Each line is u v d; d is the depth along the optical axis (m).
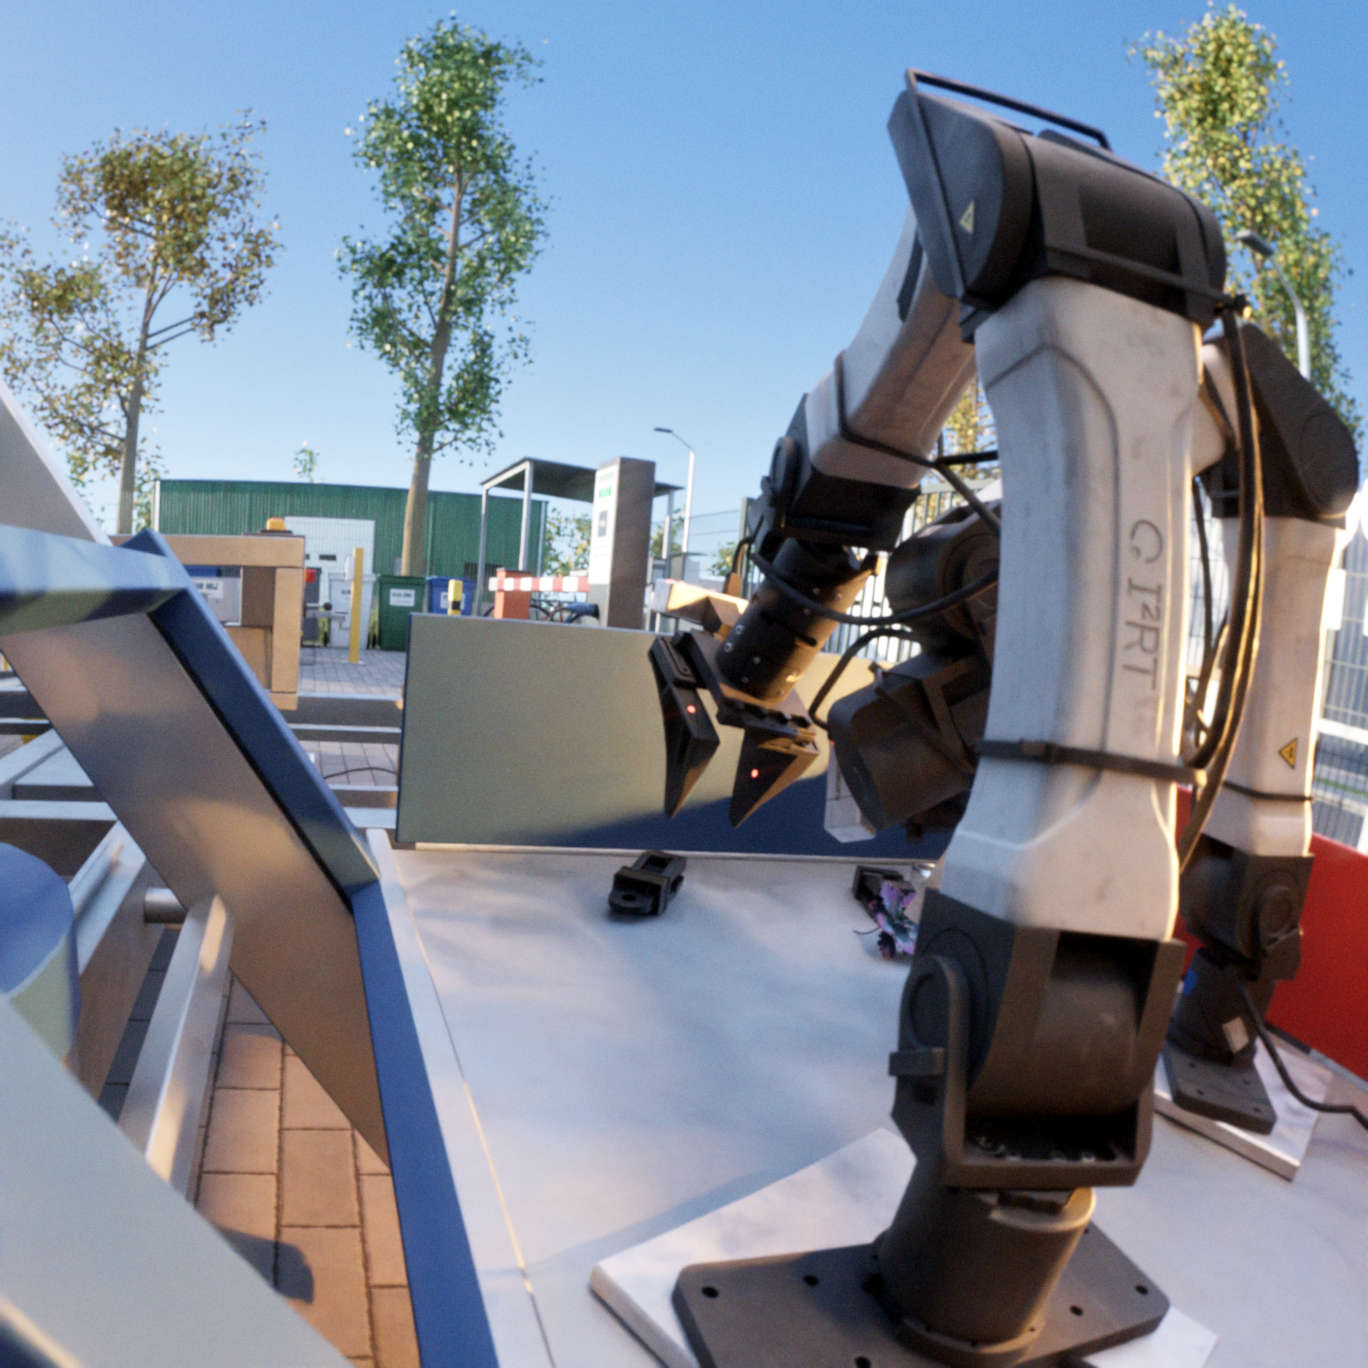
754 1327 0.243
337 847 0.655
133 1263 0.112
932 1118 0.222
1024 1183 0.209
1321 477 0.271
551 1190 0.347
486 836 0.819
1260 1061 0.402
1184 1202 0.304
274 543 1.743
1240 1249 0.264
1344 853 0.408
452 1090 0.385
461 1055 0.455
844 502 0.422
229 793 0.641
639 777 0.812
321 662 8.729
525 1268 0.302
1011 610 0.226
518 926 0.639
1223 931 0.374
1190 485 0.338
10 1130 0.105
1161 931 0.196
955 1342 0.217
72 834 1.048
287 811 0.647
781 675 0.517
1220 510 0.345
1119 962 0.209
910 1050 0.237
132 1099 0.407
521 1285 0.268
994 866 0.219
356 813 1.126
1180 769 0.189
